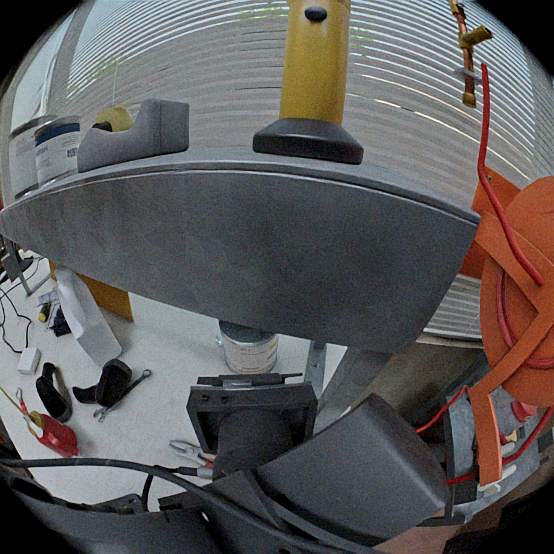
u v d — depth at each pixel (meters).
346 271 0.083
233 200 0.077
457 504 0.148
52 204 0.101
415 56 0.155
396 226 0.068
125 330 0.446
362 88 0.229
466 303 0.392
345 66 0.080
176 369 0.389
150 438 0.259
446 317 0.427
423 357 0.488
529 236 0.140
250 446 0.101
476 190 0.237
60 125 0.154
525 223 0.147
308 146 0.095
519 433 0.217
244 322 0.115
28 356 0.256
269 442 0.108
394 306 0.087
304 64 0.078
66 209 0.100
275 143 0.099
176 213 0.085
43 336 0.348
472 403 0.188
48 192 0.095
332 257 0.081
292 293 0.096
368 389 0.626
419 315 0.087
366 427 0.054
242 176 0.071
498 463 0.075
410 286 0.080
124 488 0.160
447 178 0.269
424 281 0.077
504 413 0.325
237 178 0.071
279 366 0.424
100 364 0.336
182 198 0.080
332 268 0.084
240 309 0.109
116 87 0.256
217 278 0.101
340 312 0.096
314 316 0.101
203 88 0.268
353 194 0.066
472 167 0.237
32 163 0.191
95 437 0.217
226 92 0.274
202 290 0.108
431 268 0.073
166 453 0.244
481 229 0.248
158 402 0.321
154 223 0.090
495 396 0.395
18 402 0.157
